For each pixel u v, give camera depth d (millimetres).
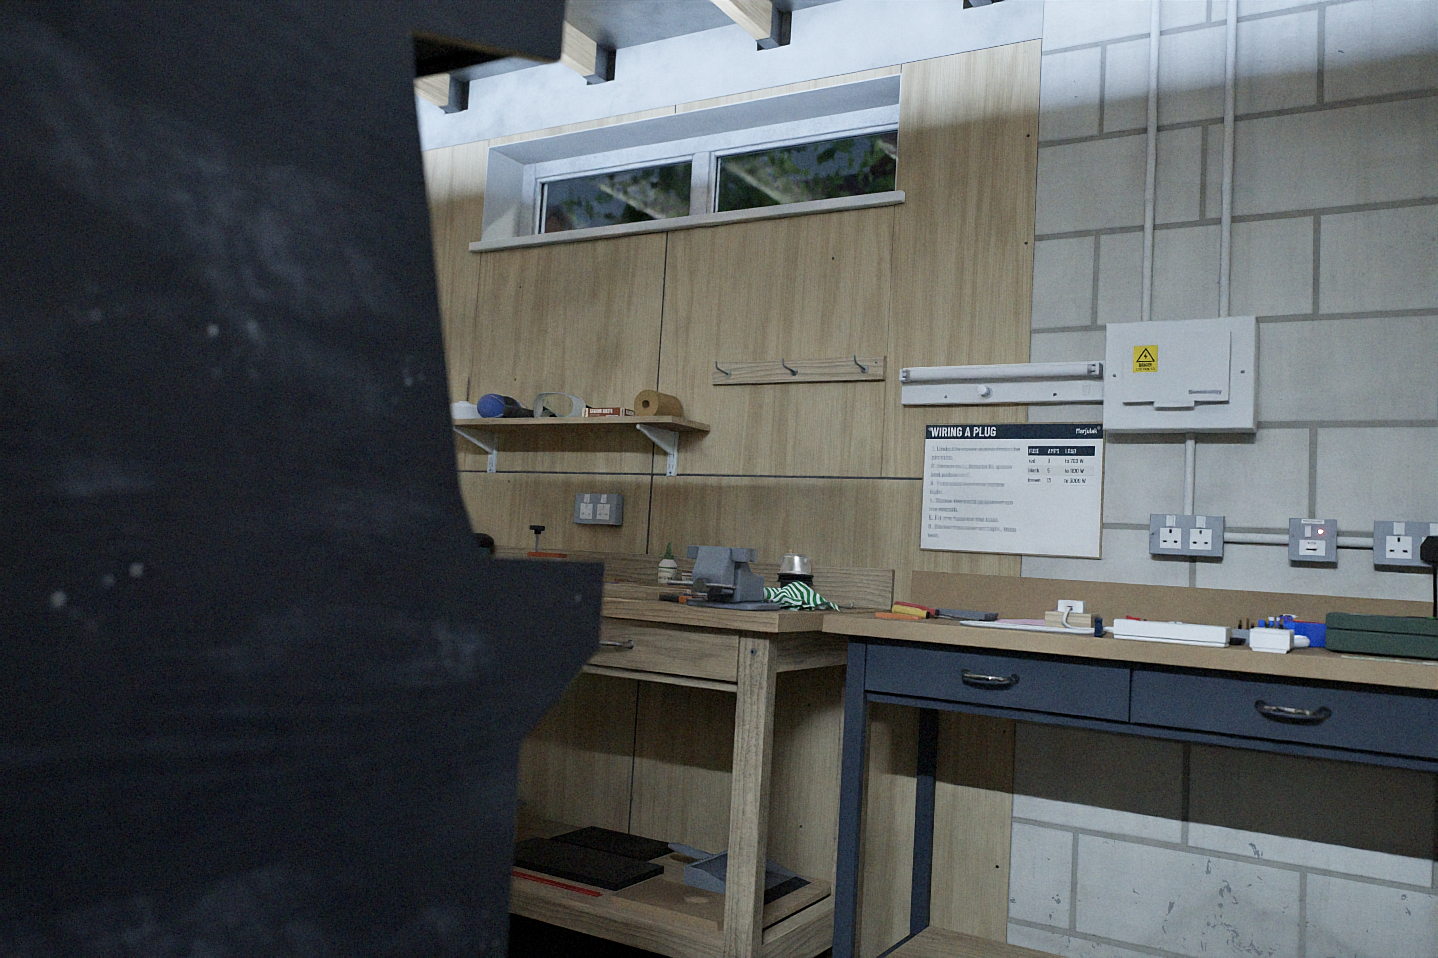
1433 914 2163
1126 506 2519
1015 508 2639
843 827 2297
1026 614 2591
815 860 2817
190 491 824
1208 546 2388
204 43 829
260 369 873
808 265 2986
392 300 986
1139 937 2422
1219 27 2516
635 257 3281
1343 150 2366
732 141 3350
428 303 1022
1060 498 2589
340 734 943
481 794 1090
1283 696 1917
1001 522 2653
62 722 747
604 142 3511
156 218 798
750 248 3083
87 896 762
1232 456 2419
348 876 952
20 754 724
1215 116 2502
